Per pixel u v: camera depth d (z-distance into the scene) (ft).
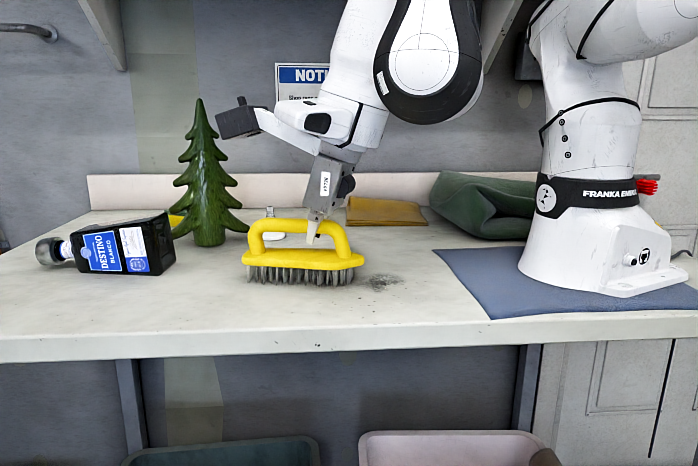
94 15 2.732
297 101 1.765
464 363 4.057
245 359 3.874
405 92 1.360
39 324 1.624
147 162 3.385
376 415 4.126
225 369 3.884
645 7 1.502
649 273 2.038
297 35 3.241
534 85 3.466
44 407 3.842
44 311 1.727
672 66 3.745
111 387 3.843
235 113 1.843
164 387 3.882
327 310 1.748
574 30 1.806
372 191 3.527
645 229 1.952
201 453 3.330
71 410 3.869
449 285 2.001
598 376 4.507
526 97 3.483
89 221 3.077
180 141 3.364
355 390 4.040
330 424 4.112
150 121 3.311
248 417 4.025
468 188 2.704
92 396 3.851
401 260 2.325
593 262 1.905
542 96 3.492
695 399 4.665
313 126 1.665
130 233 2.040
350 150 1.810
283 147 3.437
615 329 1.721
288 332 1.616
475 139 3.538
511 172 3.585
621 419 4.667
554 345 4.022
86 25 3.117
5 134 3.258
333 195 1.804
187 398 3.925
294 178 3.453
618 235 1.861
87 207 3.437
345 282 2.029
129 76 3.223
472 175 3.392
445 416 4.188
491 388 4.149
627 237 1.911
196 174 2.408
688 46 3.713
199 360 3.841
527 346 3.877
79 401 3.853
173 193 3.410
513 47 3.381
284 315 1.704
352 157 1.828
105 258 2.085
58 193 3.394
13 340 1.542
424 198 3.575
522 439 3.486
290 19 3.210
